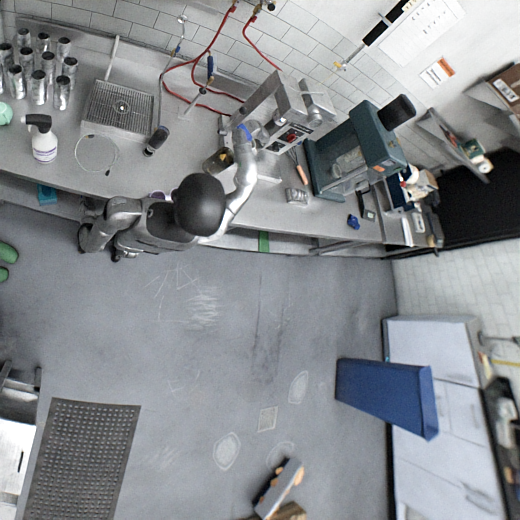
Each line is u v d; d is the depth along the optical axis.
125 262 1.572
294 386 1.111
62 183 0.866
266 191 0.991
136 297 1.457
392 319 1.307
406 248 1.357
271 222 0.915
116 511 0.599
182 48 1.159
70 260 1.524
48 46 1.096
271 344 1.321
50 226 1.617
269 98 0.849
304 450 0.786
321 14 0.768
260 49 1.031
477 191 0.855
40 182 0.874
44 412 0.963
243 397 1.088
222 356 1.271
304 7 0.778
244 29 0.919
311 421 0.921
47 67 0.964
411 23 0.573
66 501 0.616
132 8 1.035
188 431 0.950
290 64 1.040
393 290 1.606
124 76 1.180
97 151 0.953
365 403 0.772
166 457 0.837
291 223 0.926
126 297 1.449
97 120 0.973
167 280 1.542
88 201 0.931
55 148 0.822
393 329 1.211
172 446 0.885
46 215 1.650
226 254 1.692
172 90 1.191
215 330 1.376
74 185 0.869
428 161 1.191
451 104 0.731
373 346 1.254
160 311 1.423
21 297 1.345
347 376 1.030
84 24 1.161
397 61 0.742
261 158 1.031
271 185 1.013
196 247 1.693
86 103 0.996
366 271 1.720
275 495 0.554
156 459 0.828
